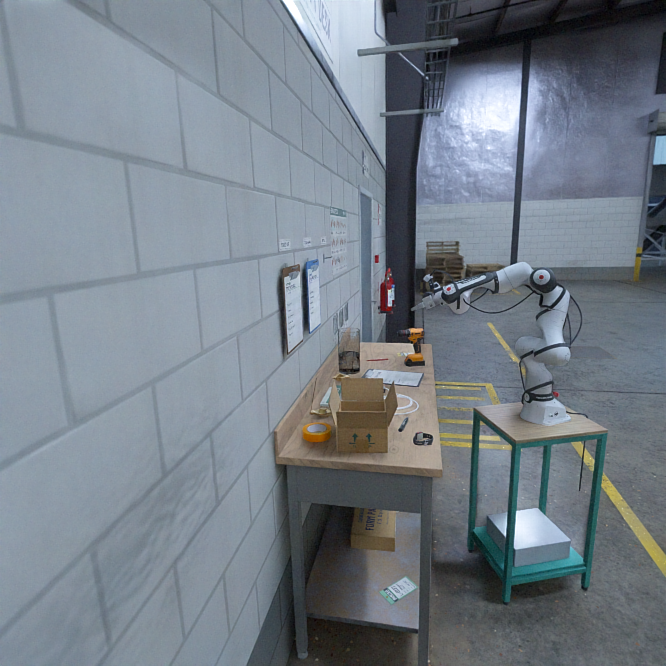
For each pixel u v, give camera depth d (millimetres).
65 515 648
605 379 5000
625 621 1944
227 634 1218
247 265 1314
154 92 845
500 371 5380
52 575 626
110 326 735
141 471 825
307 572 2106
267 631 1547
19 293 570
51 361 620
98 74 699
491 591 2124
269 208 1493
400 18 5748
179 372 950
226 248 1172
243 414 1301
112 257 738
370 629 1939
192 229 996
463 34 13043
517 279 2034
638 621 1942
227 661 1221
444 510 2747
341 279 2879
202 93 1028
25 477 581
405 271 6456
